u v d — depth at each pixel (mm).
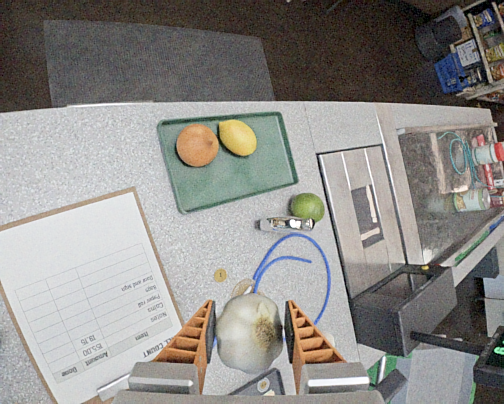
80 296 400
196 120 528
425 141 1032
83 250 410
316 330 154
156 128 488
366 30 2471
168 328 464
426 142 1035
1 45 1002
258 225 589
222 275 530
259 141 608
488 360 437
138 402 100
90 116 438
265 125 622
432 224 989
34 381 350
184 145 466
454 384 1271
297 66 1919
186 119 507
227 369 515
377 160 846
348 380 115
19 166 377
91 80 1201
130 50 1310
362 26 2444
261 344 165
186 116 529
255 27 1758
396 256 846
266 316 175
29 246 371
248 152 541
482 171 1360
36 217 380
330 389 115
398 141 923
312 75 1990
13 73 1031
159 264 470
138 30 1340
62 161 410
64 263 394
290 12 1952
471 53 3201
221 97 1558
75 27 1176
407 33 2941
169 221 490
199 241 516
